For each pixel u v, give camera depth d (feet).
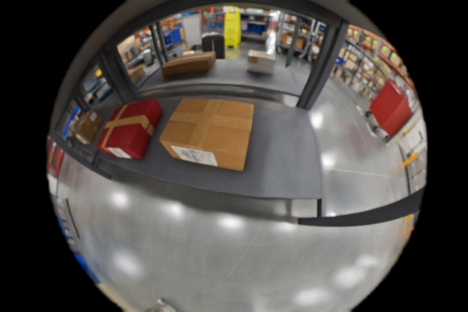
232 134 1.182
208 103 1.384
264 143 1.689
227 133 1.186
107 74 1.208
